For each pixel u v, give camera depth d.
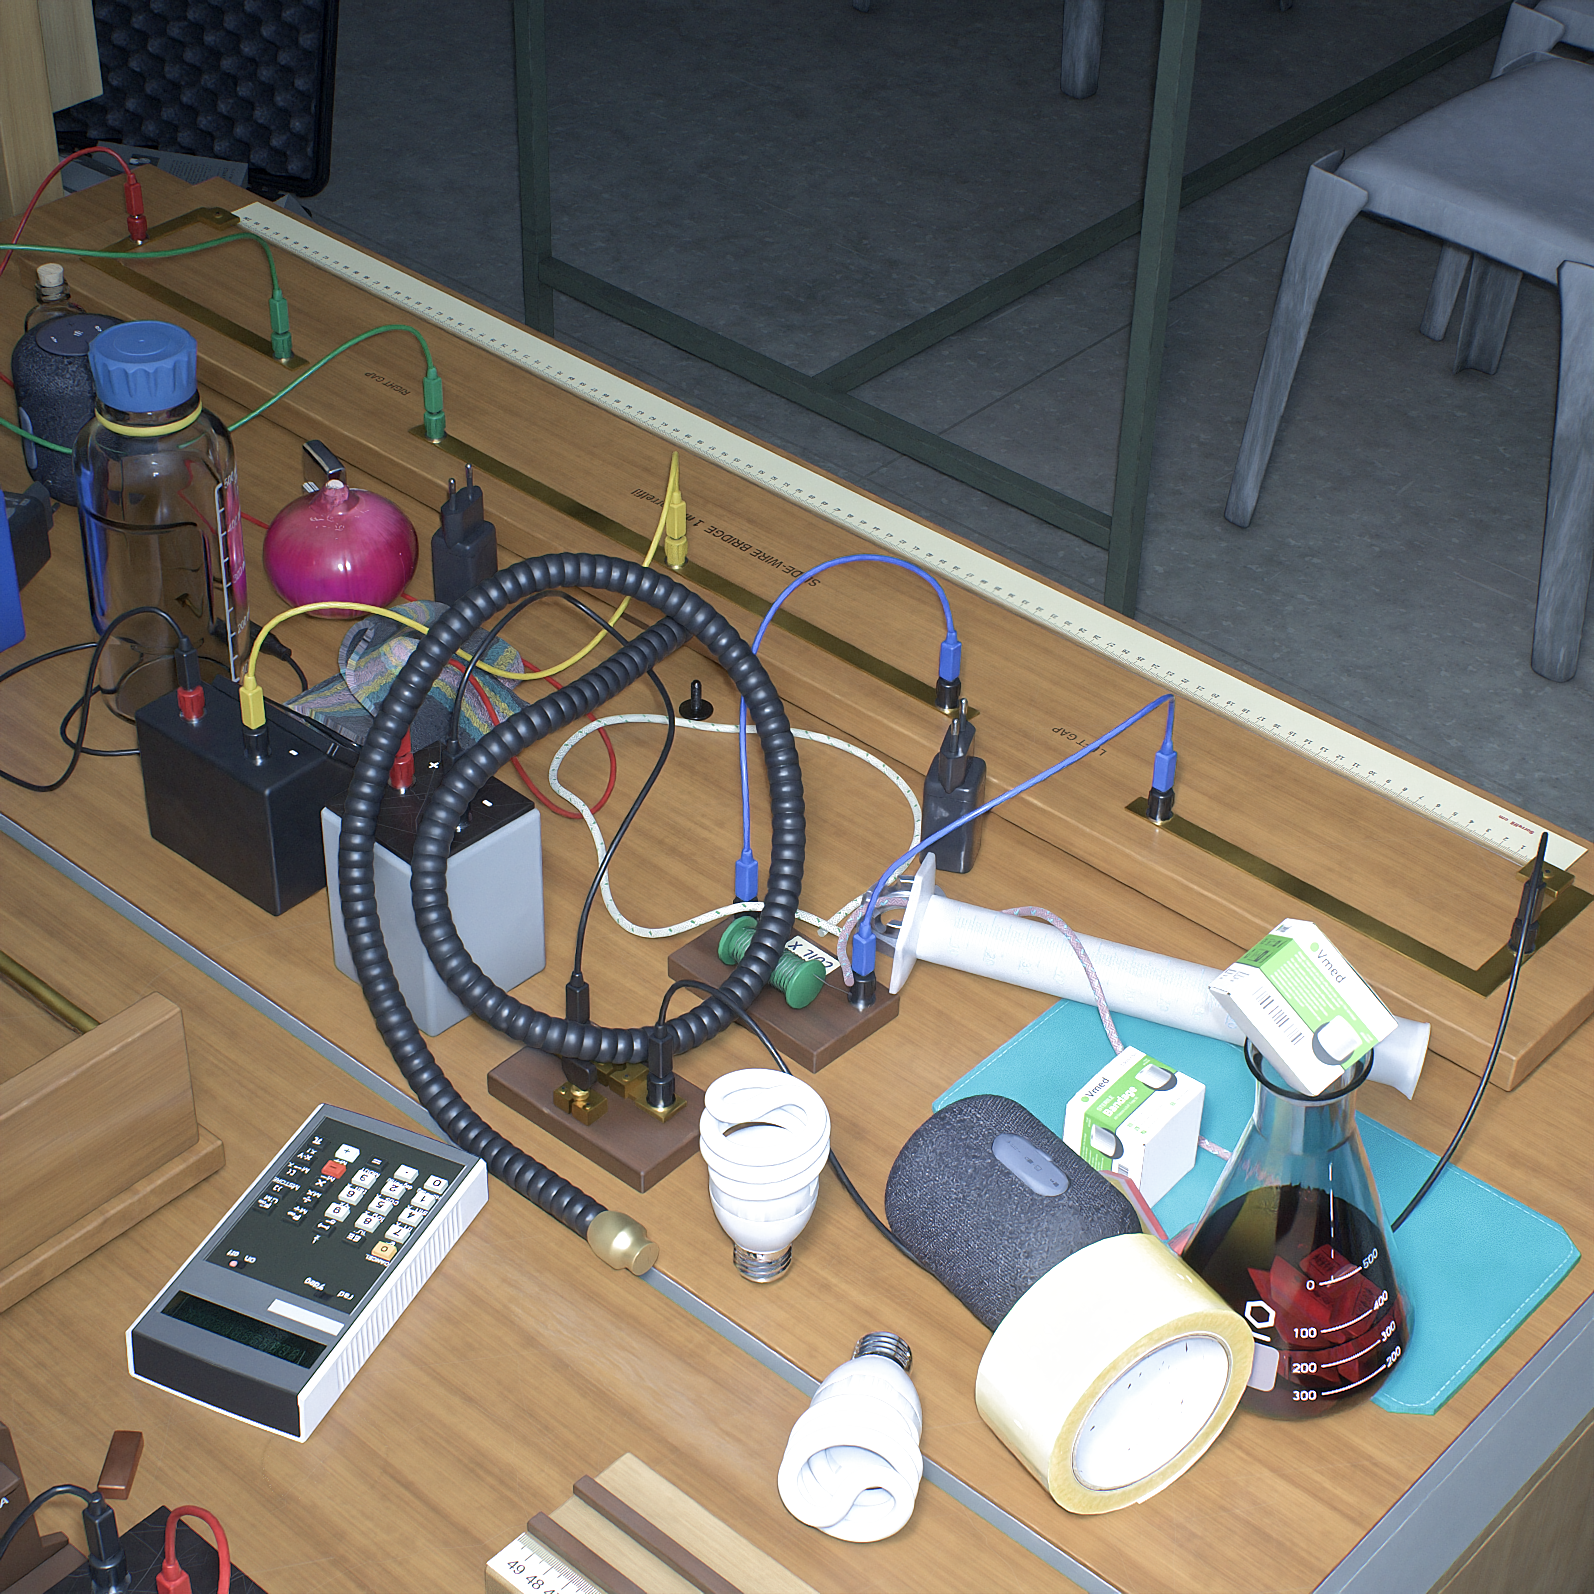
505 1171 1.348
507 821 1.403
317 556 1.662
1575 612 3.045
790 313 3.674
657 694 1.661
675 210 3.886
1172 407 3.515
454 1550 1.195
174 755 1.491
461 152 4.005
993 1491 1.225
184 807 1.508
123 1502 1.210
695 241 3.818
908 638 1.658
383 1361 1.272
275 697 1.650
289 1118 1.388
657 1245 1.310
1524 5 3.444
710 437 1.819
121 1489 1.206
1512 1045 1.403
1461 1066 1.422
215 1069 1.413
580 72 4.216
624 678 1.418
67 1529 1.198
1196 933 1.509
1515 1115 1.409
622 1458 1.206
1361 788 1.559
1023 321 3.672
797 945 1.472
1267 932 1.470
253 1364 1.234
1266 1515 1.219
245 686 1.445
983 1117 1.284
